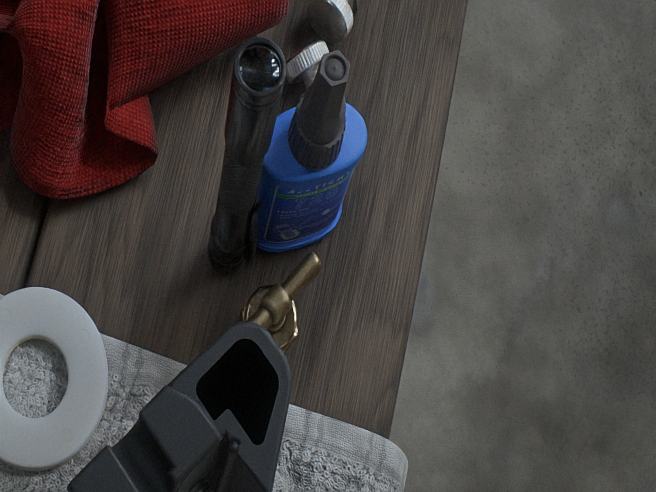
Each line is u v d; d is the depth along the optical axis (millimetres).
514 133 1466
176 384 346
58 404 449
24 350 455
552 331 1393
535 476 1343
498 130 1466
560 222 1433
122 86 462
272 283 468
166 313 464
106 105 463
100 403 444
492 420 1362
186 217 475
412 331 1392
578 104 1478
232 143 371
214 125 486
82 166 471
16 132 469
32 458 438
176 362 454
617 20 1514
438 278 1411
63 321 453
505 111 1474
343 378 457
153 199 477
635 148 1462
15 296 455
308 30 499
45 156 463
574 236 1428
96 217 474
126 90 464
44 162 464
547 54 1498
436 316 1397
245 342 354
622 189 1446
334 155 409
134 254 470
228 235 433
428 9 503
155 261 470
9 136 484
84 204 476
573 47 1501
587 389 1373
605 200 1442
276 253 471
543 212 1436
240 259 452
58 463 438
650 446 1354
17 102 466
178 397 344
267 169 414
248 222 427
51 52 443
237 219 419
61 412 443
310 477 441
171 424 342
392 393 456
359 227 475
